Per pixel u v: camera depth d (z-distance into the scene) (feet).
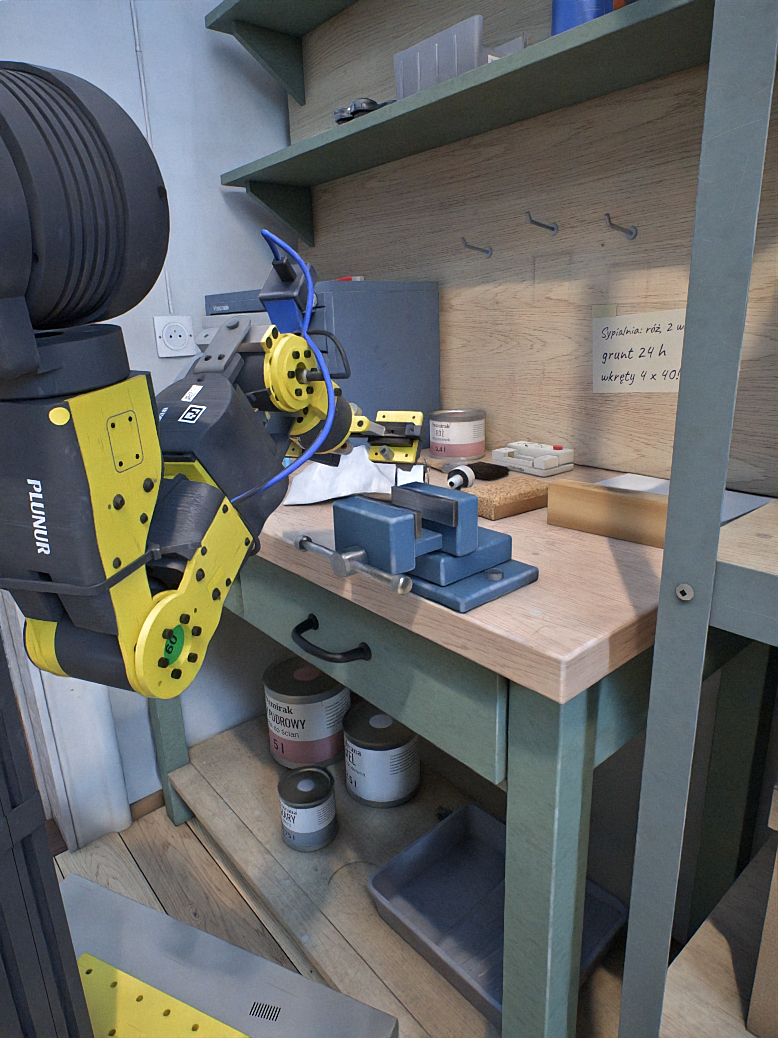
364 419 1.801
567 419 3.410
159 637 1.108
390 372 3.713
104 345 0.944
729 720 2.917
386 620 2.159
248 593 2.950
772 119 2.437
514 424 3.687
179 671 1.155
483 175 3.485
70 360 0.907
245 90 4.519
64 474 0.927
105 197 0.854
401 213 4.010
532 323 3.449
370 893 3.737
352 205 4.339
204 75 4.324
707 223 1.234
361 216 4.294
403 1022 3.045
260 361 1.469
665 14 2.121
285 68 4.339
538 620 1.718
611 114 2.892
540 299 3.379
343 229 4.463
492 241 3.532
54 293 0.854
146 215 0.908
